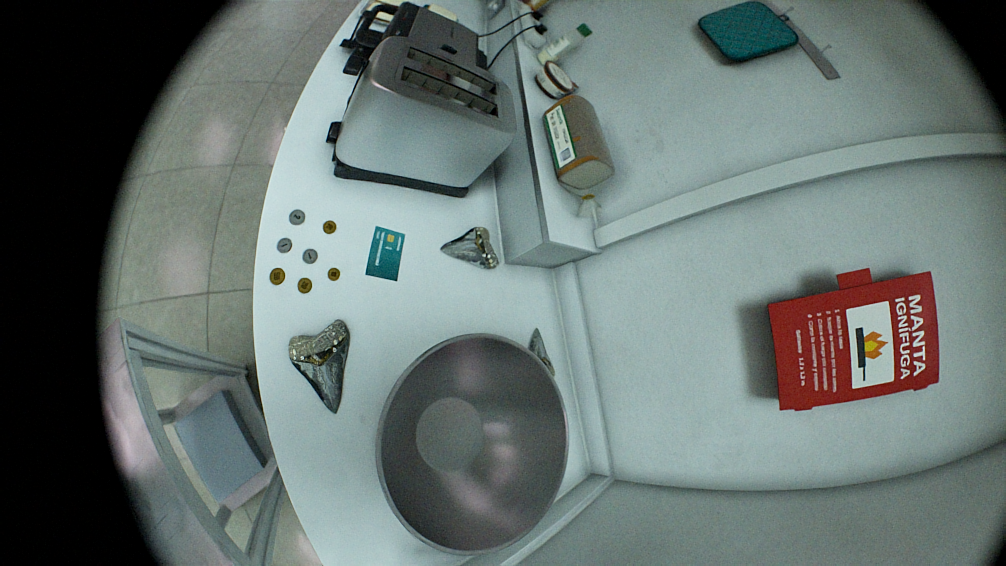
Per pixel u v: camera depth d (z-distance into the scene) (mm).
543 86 515
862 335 263
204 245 374
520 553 384
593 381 631
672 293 513
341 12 583
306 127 232
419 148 307
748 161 385
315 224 269
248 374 546
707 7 321
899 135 175
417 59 236
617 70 507
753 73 327
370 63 177
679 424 523
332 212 290
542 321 618
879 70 143
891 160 196
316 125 246
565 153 472
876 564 125
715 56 361
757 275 410
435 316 420
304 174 246
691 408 506
